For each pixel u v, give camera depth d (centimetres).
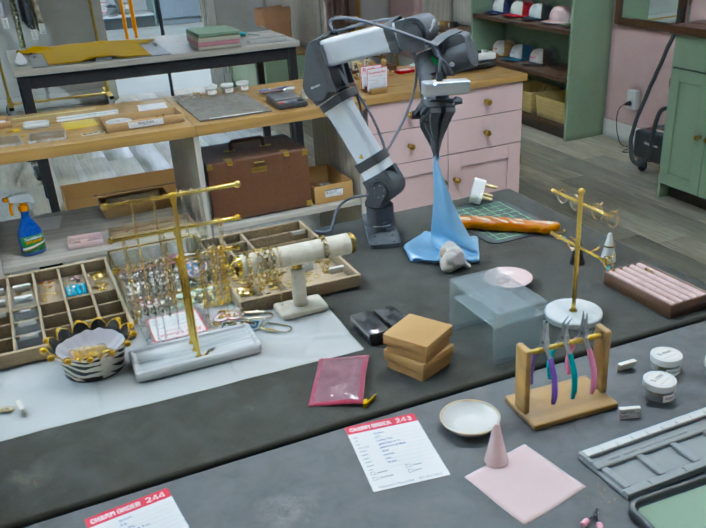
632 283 150.3
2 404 129.0
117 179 501.3
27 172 555.1
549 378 121.6
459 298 154.0
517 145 349.2
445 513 100.8
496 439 107.0
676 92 419.6
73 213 327.3
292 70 466.8
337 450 113.3
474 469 108.1
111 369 134.1
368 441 114.7
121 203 121.0
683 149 424.4
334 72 176.2
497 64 613.4
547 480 105.4
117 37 1113.0
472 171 345.7
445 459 110.3
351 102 177.5
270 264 143.9
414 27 159.5
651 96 519.0
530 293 154.4
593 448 109.4
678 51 412.8
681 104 419.3
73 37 721.6
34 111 420.4
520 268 164.9
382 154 178.9
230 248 136.5
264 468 110.6
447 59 160.2
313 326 146.8
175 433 119.2
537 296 153.1
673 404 119.5
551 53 588.4
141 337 146.5
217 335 142.5
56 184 527.9
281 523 100.7
